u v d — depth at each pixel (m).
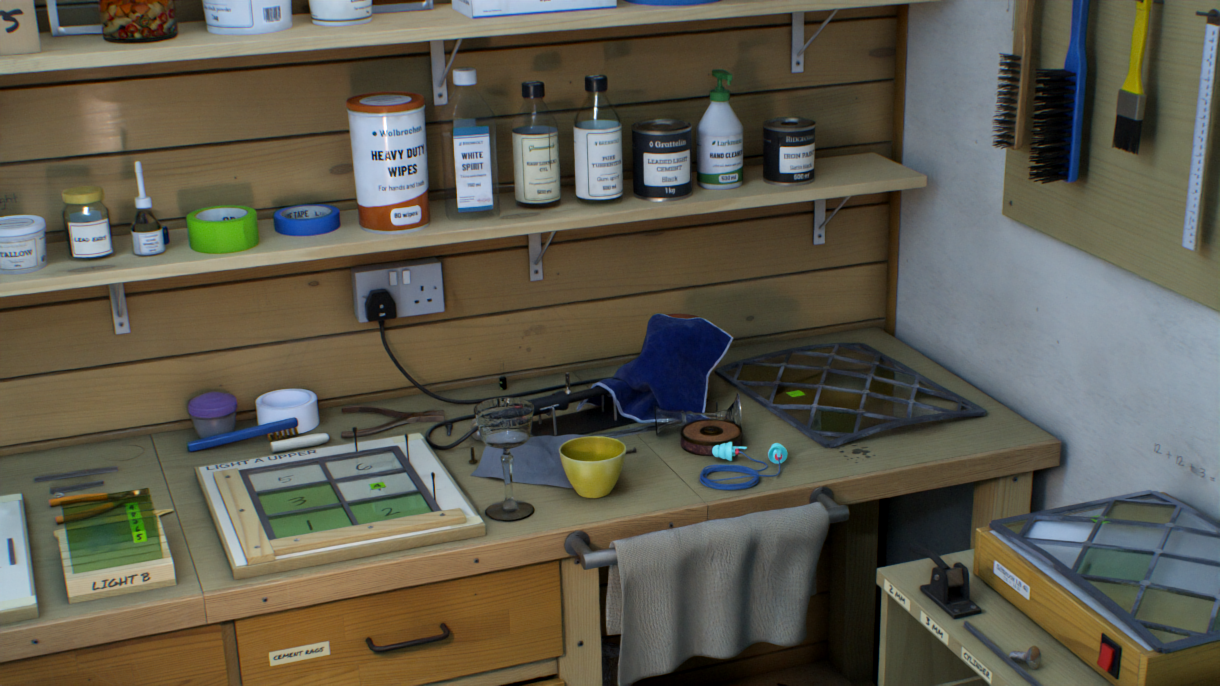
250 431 2.823
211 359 2.876
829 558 3.503
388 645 2.475
